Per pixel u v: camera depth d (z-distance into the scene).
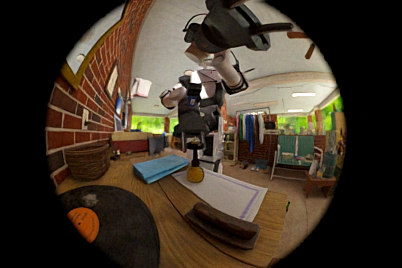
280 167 1.455
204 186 0.214
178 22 0.519
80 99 0.147
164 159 0.358
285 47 0.424
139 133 0.598
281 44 0.424
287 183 0.832
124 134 0.521
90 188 0.089
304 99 1.669
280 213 0.066
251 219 0.084
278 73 1.247
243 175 1.540
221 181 0.233
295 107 2.836
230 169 1.923
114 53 0.310
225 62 0.217
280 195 0.111
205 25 0.075
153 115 6.507
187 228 0.086
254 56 1.062
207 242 0.059
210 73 0.491
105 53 0.191
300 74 0.722
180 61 1.499
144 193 0.164
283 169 1.345
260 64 1.231
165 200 0.153
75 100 0.111
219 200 0.153
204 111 0.586
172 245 0.052
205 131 0.286
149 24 0.433
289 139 1.222
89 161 0.124
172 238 0.064
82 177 0.093
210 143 0.593
